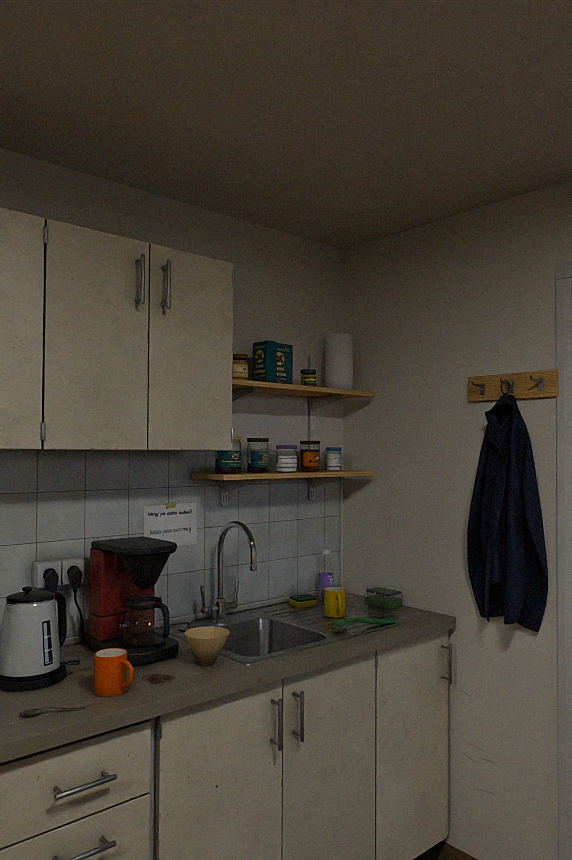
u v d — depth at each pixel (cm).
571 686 208.5
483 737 232.7
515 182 215.7
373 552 272.6
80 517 206.7
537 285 220.9
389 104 167.5
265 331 258.5
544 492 217.6
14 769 139.2
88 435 177.1
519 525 216.9
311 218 250.0
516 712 223.5
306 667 190.7
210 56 147.5
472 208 238.9
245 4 130.2
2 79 157.0
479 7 130.8
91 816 150.4
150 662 186.8
